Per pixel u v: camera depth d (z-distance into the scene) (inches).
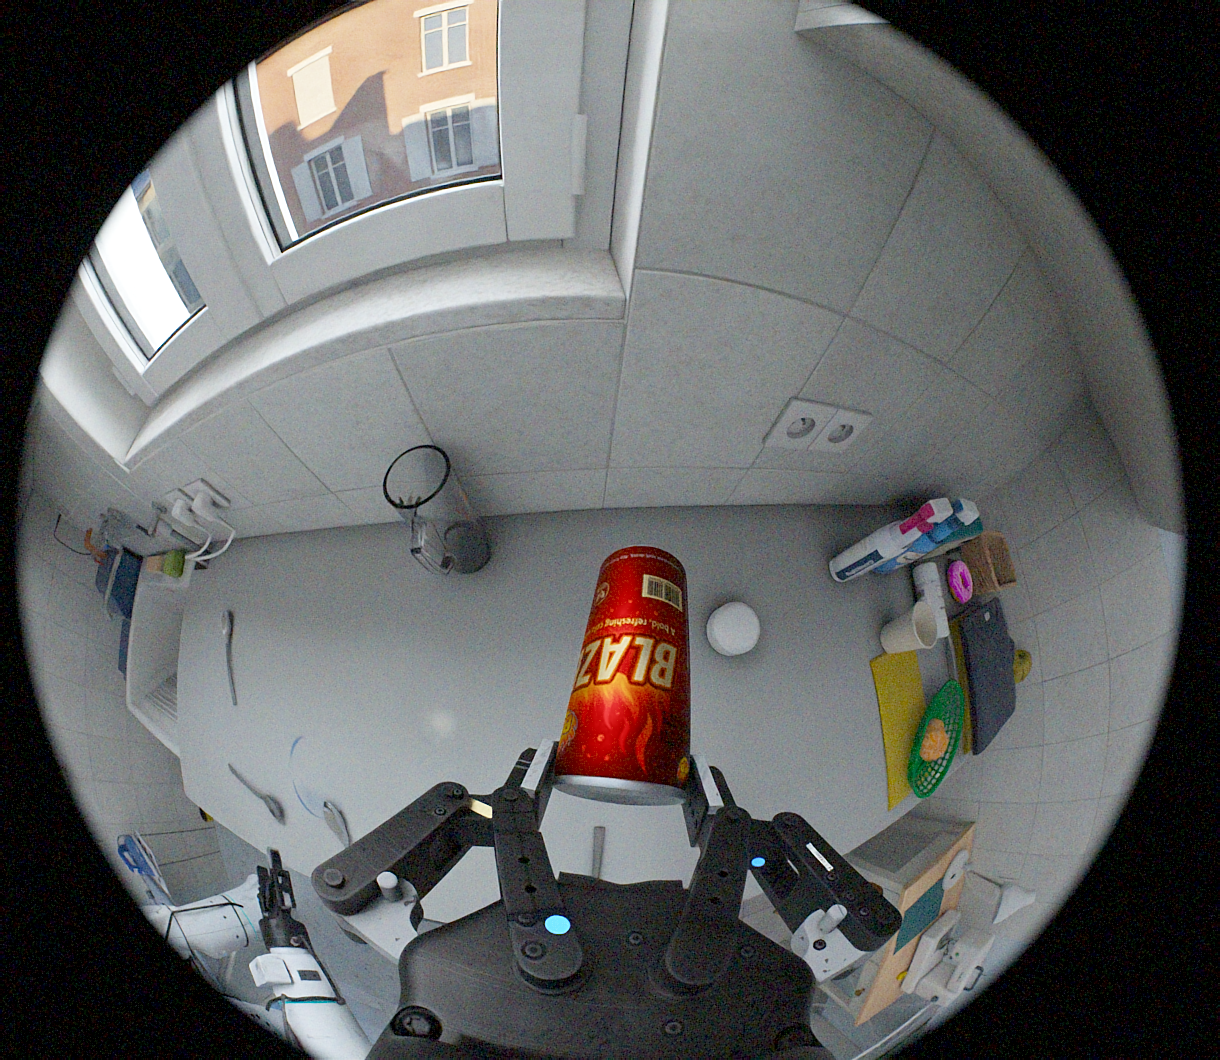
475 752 13.91
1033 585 14.55
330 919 8.09
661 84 2.34
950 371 8.76
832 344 9.17
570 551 18.60
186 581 15.63
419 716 14.33
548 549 18.57
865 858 29.27
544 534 18.92
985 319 5.44
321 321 8.03
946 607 18.37
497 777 13.49
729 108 2.68
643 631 5.33
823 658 16.70
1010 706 11.46
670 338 9.55
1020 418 9.74
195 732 9.78
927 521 11.14
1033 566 14.69
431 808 2.63
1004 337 5.58
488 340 9.02
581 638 16.72
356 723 13.60
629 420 13.18
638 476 17.05
